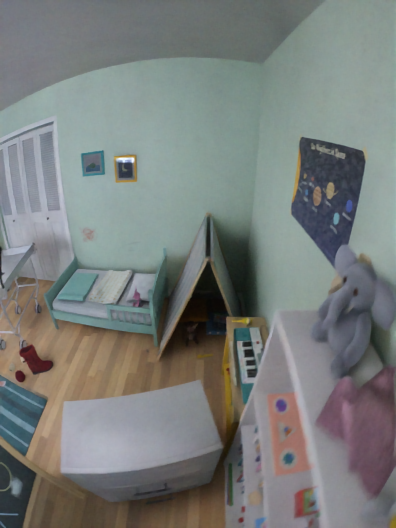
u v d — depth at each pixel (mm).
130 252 2606
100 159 2106
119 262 2675
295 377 421
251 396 781
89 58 1316
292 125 1124
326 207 810
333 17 461
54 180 2259
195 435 817
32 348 1575
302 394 383
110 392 1692
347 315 388
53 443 1180
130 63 1665
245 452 795
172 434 815
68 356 1927
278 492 441
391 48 254
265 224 1798
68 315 2080
